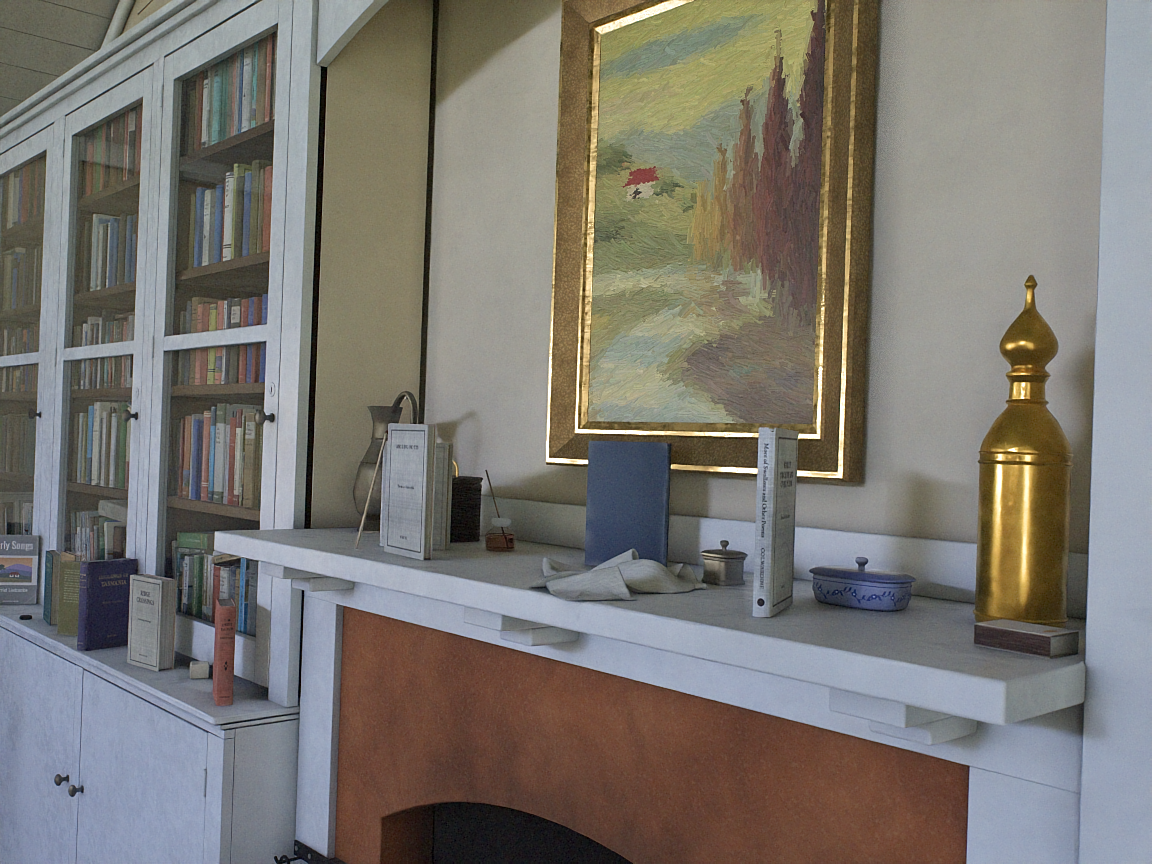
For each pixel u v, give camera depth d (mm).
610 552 1629
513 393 2050
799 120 1567
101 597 2553
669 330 1742
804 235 1555
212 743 2027
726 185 1664
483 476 2110
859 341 1473
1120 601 967
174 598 2367
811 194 1548
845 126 1485
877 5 1486
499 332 2087
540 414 1991
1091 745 982
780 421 1576
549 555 1754
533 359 2010
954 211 1403
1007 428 1158
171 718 2168
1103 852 971
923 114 1439
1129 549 963
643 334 1784
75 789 2503
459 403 2174
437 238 2247
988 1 1377
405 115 2215
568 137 1902
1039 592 1134
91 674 2503
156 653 2343
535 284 2012
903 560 1423
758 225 1616
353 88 2137
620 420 1817
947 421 1401
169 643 2363
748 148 1634
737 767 1327
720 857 1342
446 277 2219
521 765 1625
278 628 2106
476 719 1708
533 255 2019
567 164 1902
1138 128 968
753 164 1626
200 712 2026
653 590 1343
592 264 1877
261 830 2046
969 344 1382
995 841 1072
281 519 2110
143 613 2379
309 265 2088
